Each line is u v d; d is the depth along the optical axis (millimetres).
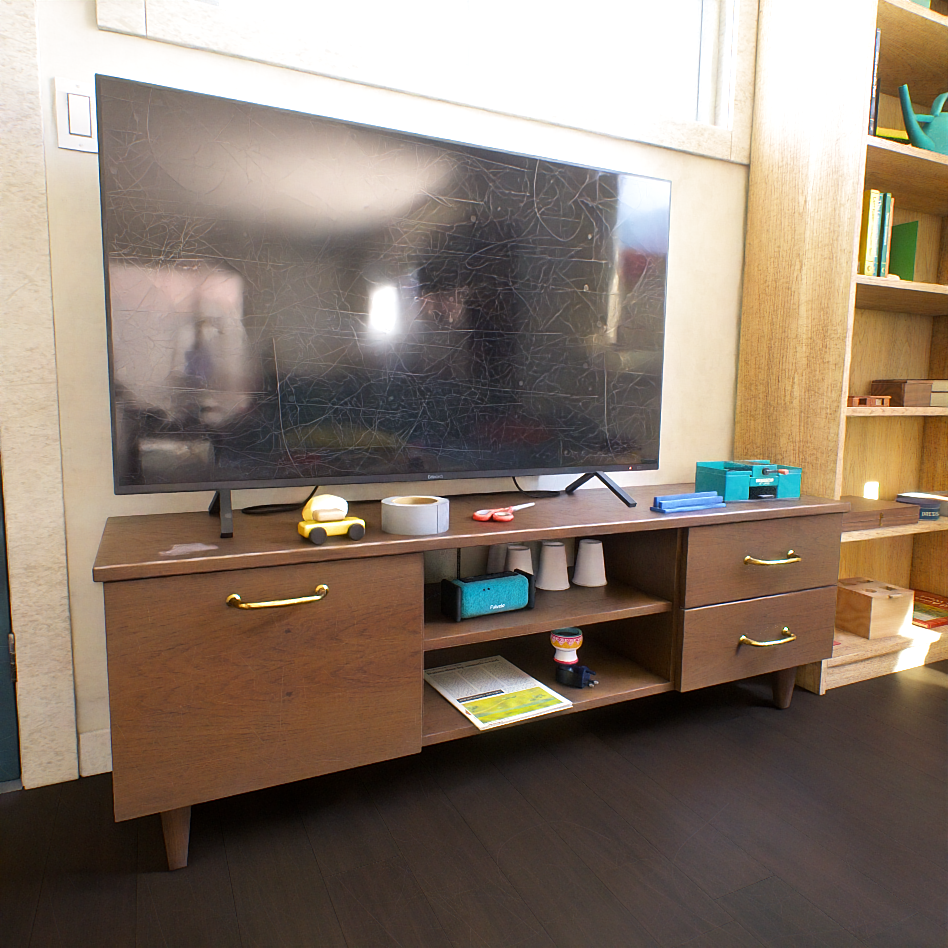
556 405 1439
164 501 1309
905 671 1843
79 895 991
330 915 960
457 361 1331
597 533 1241
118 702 934
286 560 1002
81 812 1184
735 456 1901
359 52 1358
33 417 1189
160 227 1085
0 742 1235
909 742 1463
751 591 1444
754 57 1791
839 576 2155
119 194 1056
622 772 1332
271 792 1250
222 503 1135
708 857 1091
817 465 1669
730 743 1449
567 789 1273
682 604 1373
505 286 1358
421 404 1308
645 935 932
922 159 1655
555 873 1050
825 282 1631
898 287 1659
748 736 1480
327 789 1262
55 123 1170
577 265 1424
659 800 1242
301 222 1177
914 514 1818
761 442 1819
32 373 1181
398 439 1296
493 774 1319
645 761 1373
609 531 1252
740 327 1895
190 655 968
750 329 1838
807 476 1696
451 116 1471
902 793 1274
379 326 1256
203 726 987
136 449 1105
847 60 1560
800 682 1737
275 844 1108
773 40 1738
